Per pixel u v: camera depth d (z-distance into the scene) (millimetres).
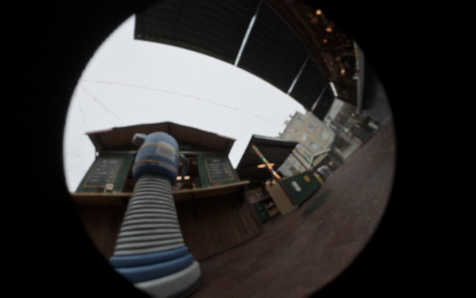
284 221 1369
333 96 2737
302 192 2321
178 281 251
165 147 912
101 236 588
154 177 697
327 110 3227
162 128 2224
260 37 1141
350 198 447
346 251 150
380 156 504
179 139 2598
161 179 740
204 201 1587
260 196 4366
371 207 213
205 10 713
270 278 235
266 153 4246
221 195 1789
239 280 293
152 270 237
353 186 576
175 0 529
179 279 260
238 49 1218
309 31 1080
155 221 449
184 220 1237
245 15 852
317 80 2050
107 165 1207
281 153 4838
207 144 2749
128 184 2387
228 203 1705
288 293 134
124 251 260
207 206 1536
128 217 399
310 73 1854
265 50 1311
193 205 1329
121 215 891
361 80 910
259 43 1214
